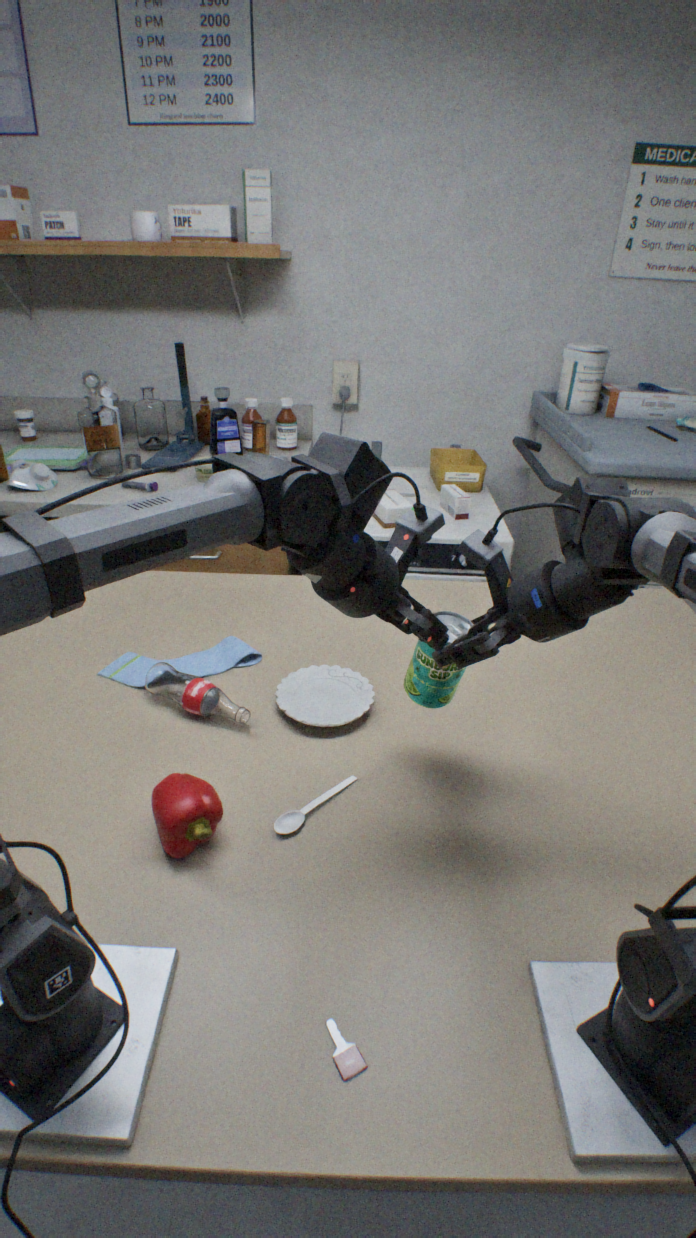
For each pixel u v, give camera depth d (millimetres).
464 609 1209
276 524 461
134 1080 491
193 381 1809
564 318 1680
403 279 1650
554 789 802
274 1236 819
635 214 1541
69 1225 818
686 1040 451
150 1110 484
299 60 1419
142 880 668
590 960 603
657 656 1083
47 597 346
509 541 1380
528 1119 485
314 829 736
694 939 417
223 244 1424
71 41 1413
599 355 1551
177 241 1425
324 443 531
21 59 1432
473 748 867
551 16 1356
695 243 1567
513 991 575
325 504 486
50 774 799
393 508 1393
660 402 1590
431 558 1407
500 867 696
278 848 711
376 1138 473
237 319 1718
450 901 657
